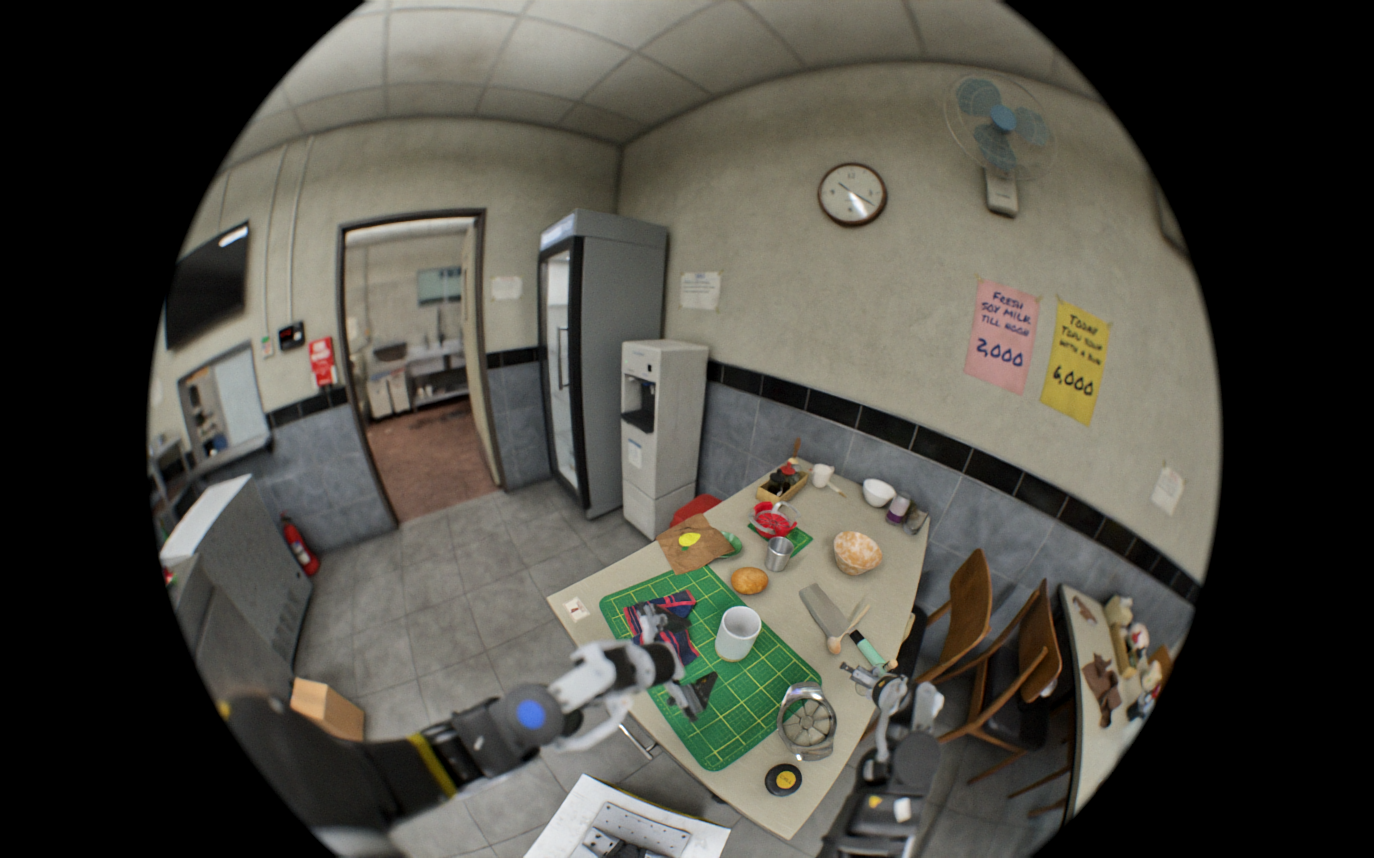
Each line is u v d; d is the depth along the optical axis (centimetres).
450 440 276.4
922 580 99.3
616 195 181.7
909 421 95.9
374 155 53.7
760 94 85.1
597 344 152.5
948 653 48.3
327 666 44.9
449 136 81.7
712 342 159.0
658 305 170.6
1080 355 37.0
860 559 75.7
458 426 311.5
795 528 89.7
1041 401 53.8
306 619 55.2
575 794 32.9
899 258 81.3
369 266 232.1
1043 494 55.8
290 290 50.3
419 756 8.5
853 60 45.3
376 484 129.2
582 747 16.6
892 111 52.6
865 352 103.3
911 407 94.7
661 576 70.1
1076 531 42.5
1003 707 33.6
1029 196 31.7
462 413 350.7
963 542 84.0
